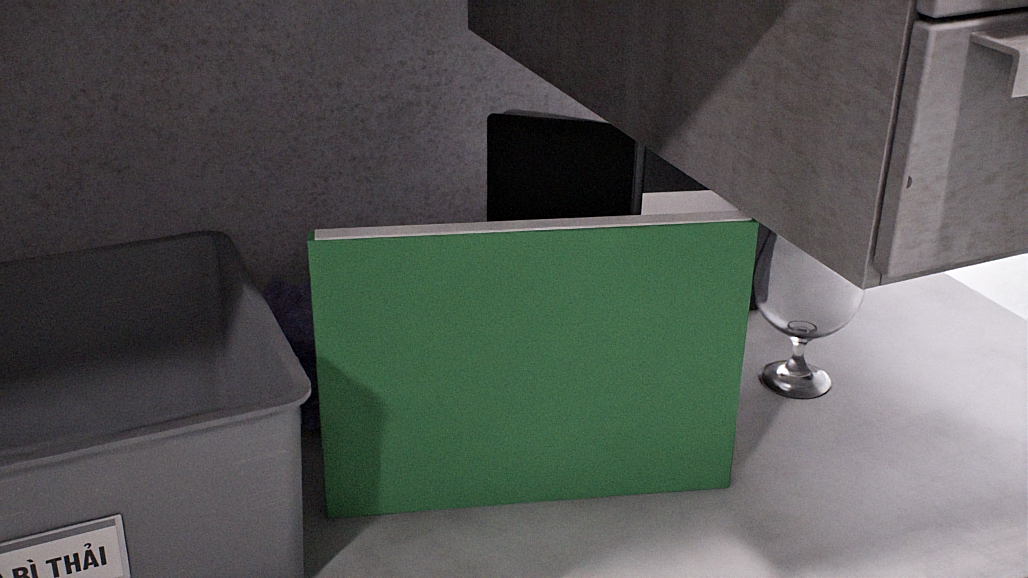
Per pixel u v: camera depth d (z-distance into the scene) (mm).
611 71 908
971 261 708
